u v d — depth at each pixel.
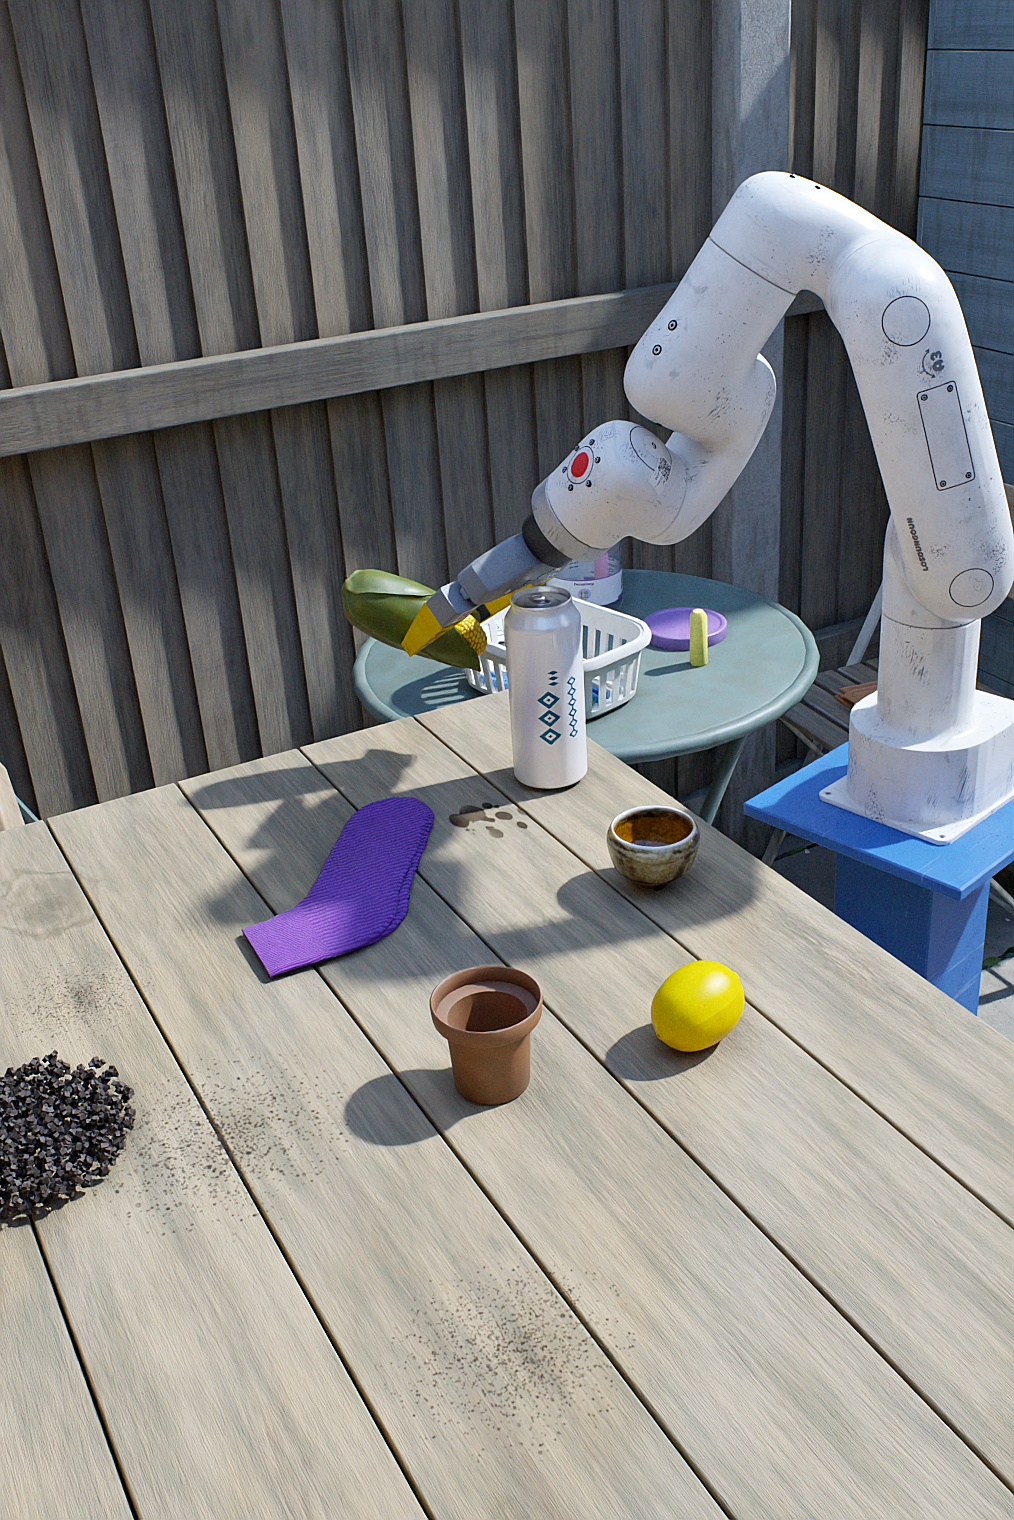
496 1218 0.874
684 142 2.240
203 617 2.148
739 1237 0.850
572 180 2.177
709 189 2.299
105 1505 0.721
